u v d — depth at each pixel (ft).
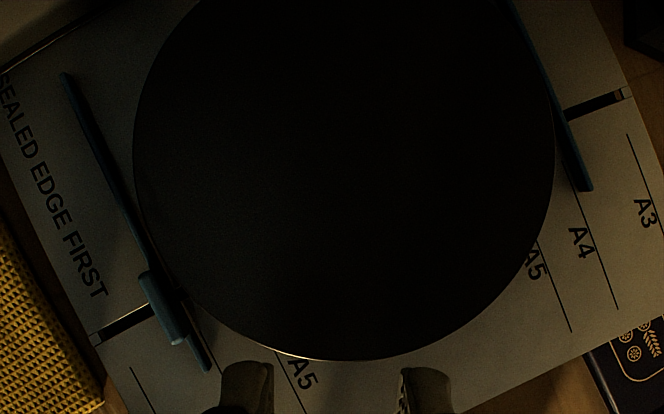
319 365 1.266
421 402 0.578
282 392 1.272
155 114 0.989
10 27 0.915
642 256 1.273
